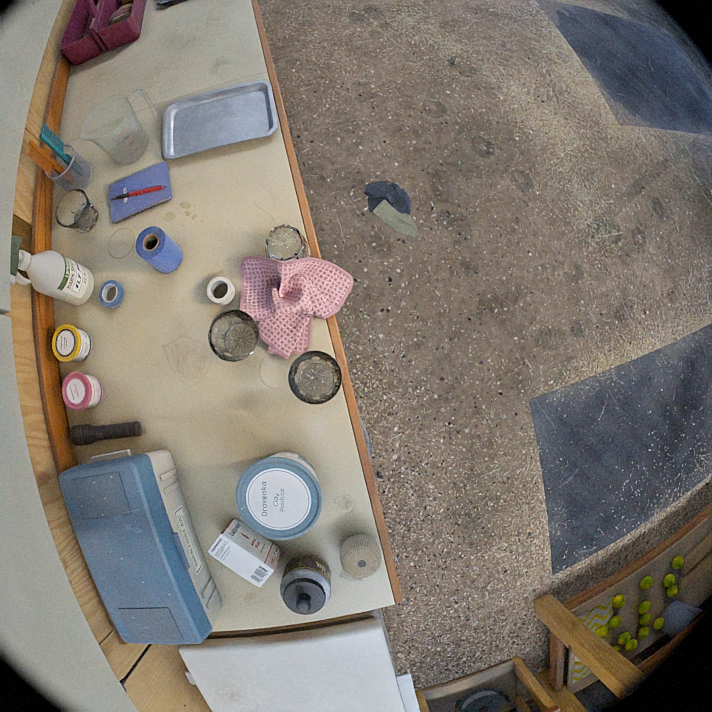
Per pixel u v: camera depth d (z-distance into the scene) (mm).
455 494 1563
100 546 563
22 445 273
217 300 763
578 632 1096
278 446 755
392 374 1624
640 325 1657
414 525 1548
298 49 1829
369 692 689
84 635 245
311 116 1769
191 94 853
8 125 288
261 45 877
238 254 800
